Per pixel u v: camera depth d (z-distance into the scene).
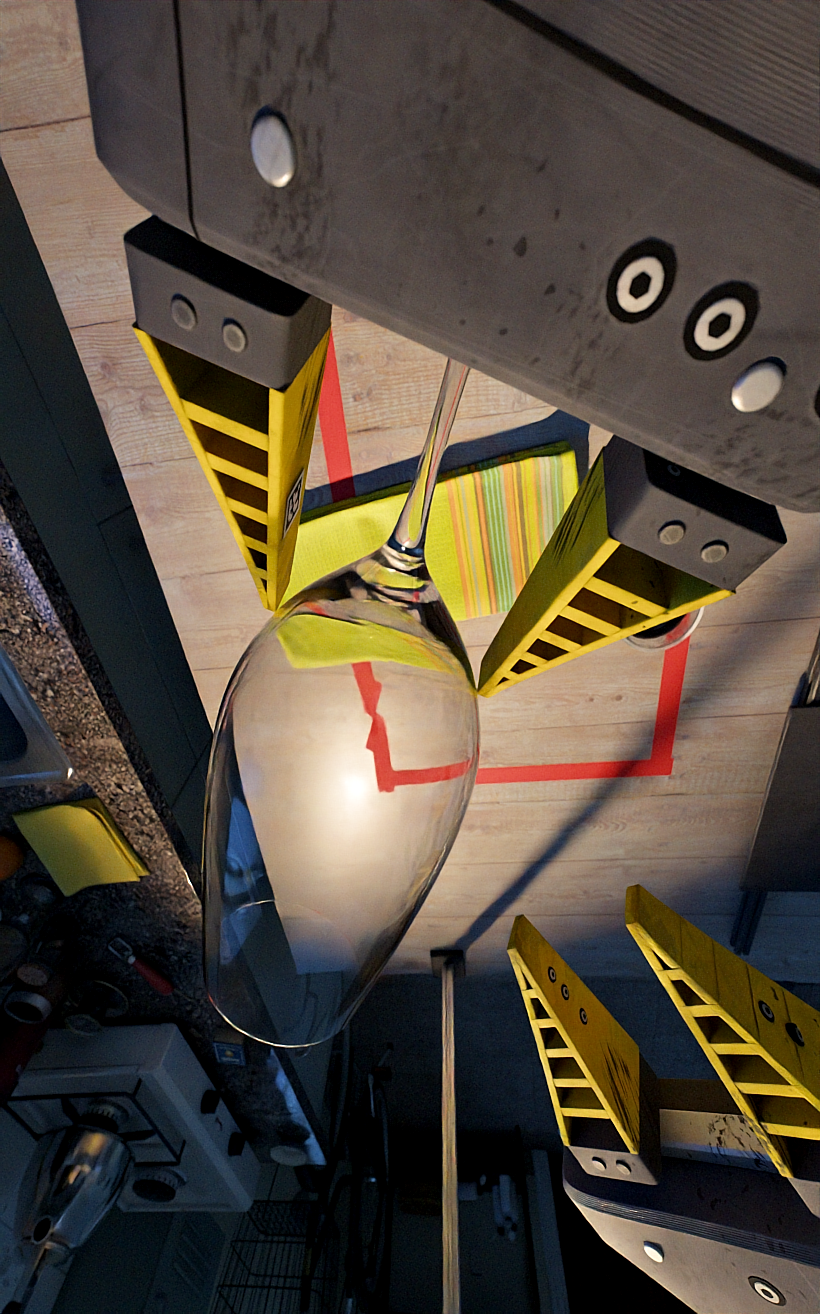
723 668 0.594
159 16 0.060
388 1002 2.520
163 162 0.069
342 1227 2.976
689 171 0.058
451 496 0.513
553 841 0.747
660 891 0.778
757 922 0.761
